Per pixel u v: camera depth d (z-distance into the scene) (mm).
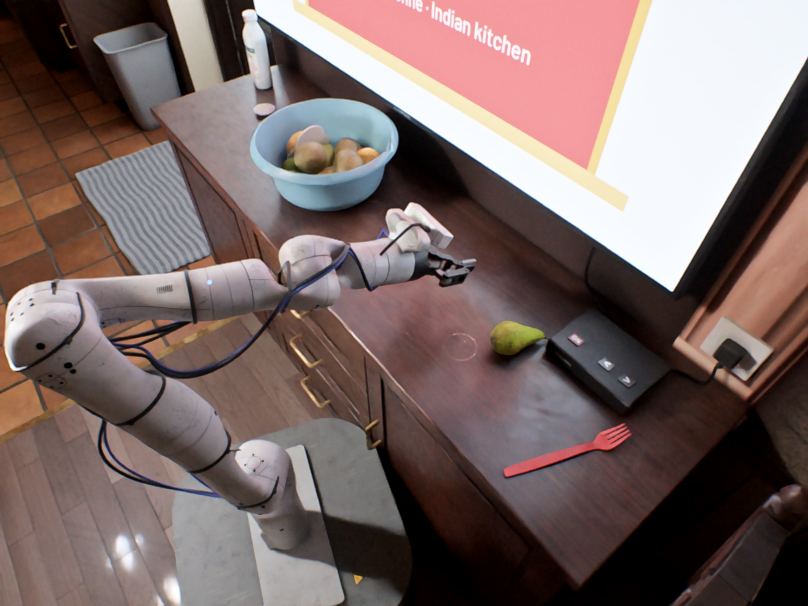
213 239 1718
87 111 2787
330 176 1029
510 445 807
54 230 2172
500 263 1061
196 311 650
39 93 2920
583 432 821
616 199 804
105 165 2449
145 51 2392
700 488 1043
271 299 687
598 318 923
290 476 940
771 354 783
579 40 725
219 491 807
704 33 594
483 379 884
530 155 905
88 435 1574
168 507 1436
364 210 1168
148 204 2269
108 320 645
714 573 410
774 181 665
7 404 1642
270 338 1809
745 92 589
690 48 614
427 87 1040
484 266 1055
